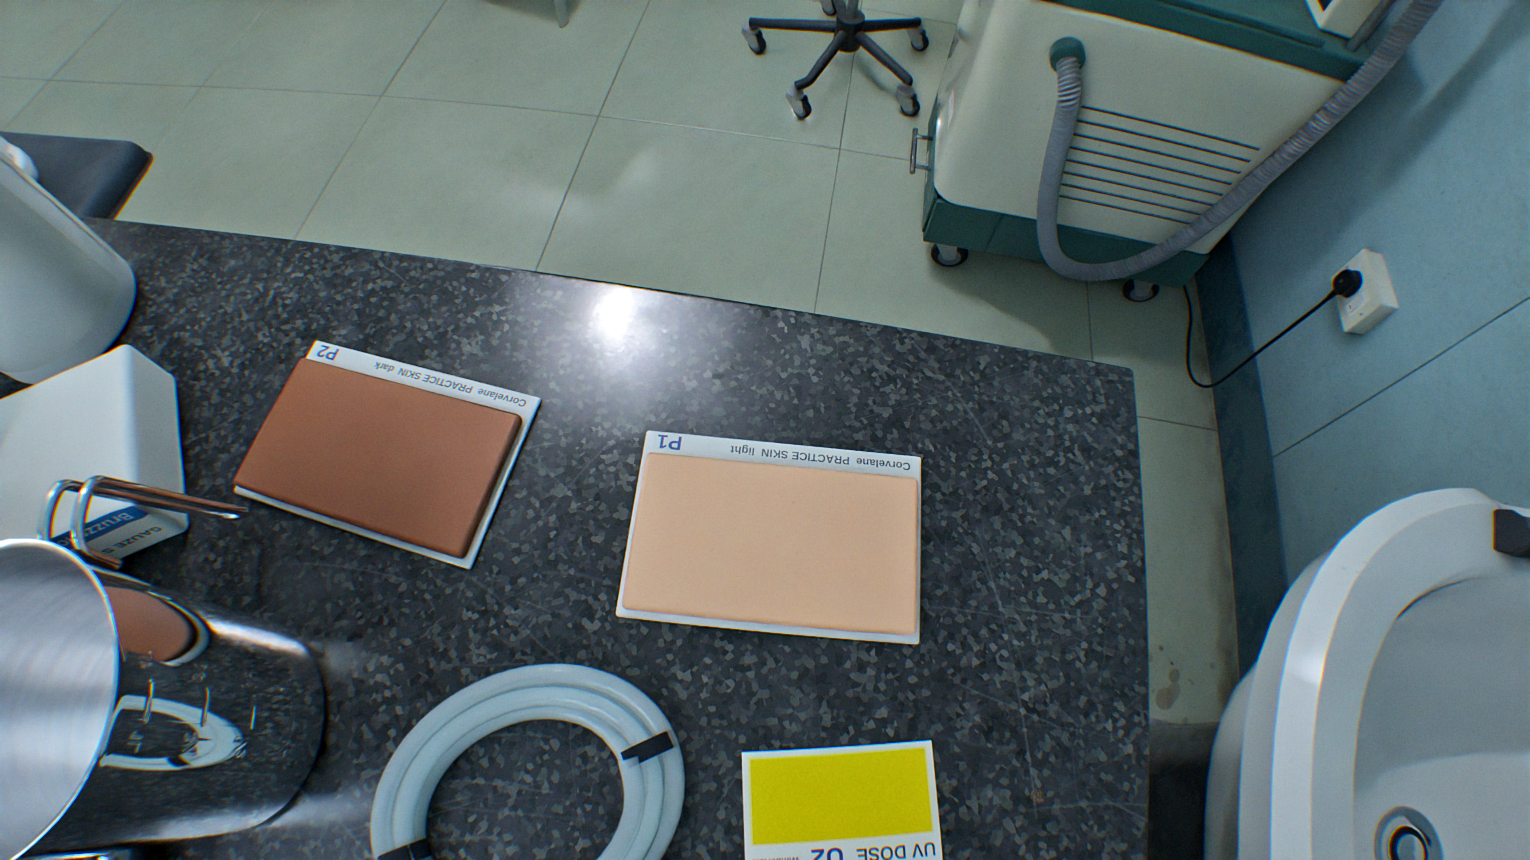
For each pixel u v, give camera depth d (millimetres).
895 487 361
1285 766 303
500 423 365
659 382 393
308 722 289
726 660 332
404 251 1462
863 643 338
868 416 391
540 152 1601
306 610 328
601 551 351
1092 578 357
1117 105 1029
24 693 235
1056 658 339
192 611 244
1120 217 1243
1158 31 903
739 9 1871
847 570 341
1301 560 1071
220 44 1762
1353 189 1045
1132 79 981
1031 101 1056
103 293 369
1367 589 339
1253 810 314
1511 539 352
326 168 1559
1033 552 362
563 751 310
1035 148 1139
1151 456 1344
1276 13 887
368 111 1646
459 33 1786
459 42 1769
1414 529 353
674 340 405
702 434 381
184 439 362
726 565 339
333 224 1487
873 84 1759
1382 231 971
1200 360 1449
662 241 1502
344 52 1745
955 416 394
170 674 211
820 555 344
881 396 397
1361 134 1029
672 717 319
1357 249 1027
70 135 1597
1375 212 989
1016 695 330
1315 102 935
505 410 377
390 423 361
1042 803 309
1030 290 1500
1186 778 533
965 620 345
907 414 393
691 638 335
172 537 338
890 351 410
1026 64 997
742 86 1728
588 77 1720
